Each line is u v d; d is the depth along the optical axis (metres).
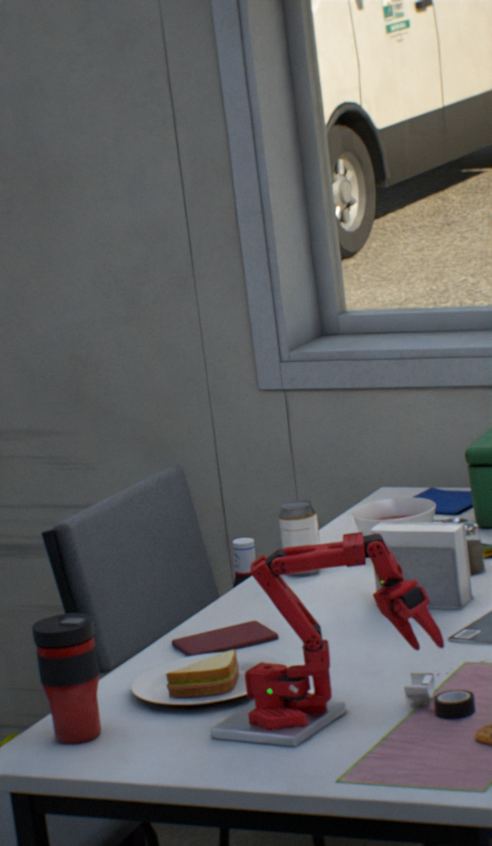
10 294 5.044
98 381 4.997
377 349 4.686
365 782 3.154
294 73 4.795
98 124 4.846
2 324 5.072
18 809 3.416
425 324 4.799
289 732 3.334
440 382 4.633
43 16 4.843
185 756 3.338
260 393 4.828
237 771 3.255
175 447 4.951
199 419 4.908
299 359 4.768
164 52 4.738
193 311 4.852
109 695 3.639
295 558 3.308
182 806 3.291
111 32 4.781
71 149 4.889
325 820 3.190
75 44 4.825
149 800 3.258
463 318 4.758
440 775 3.145
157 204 4.829
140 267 4.883
